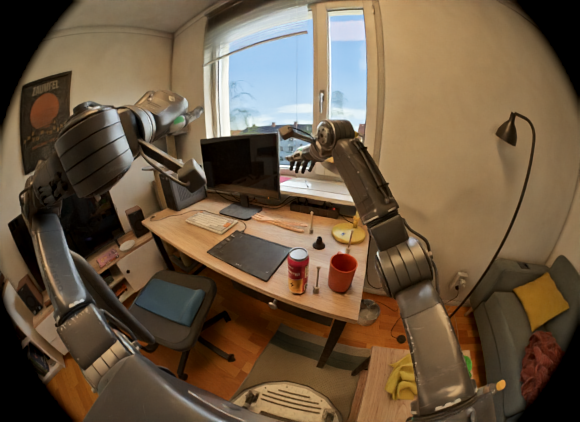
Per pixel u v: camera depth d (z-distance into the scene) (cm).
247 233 75.1
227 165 86.1
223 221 82.5
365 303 111.1
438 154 69.8
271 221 85.2
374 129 85.5
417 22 40.2
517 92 26.1
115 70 61.7
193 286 76.1
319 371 72.2
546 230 35.2
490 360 31.6
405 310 17.4
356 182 29.2
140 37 63.3
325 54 75.5
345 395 57.0
